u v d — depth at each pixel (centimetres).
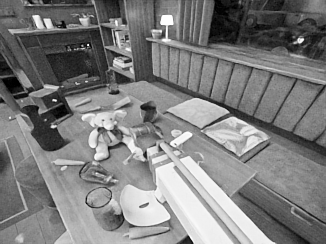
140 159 83.3
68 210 64.5
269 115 143.4
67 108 110.3
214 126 138.4
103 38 244.5
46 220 126.6
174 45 176.1
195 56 169.9
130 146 69.5
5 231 120.4
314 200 96.9
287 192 102.1
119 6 233.5
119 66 257.3
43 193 113.6
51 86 101.8
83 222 61.2
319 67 116.8
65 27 232.9
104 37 244.5
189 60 179.2
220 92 168.4
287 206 106.0
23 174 109.8
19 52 242.0
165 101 185.6
